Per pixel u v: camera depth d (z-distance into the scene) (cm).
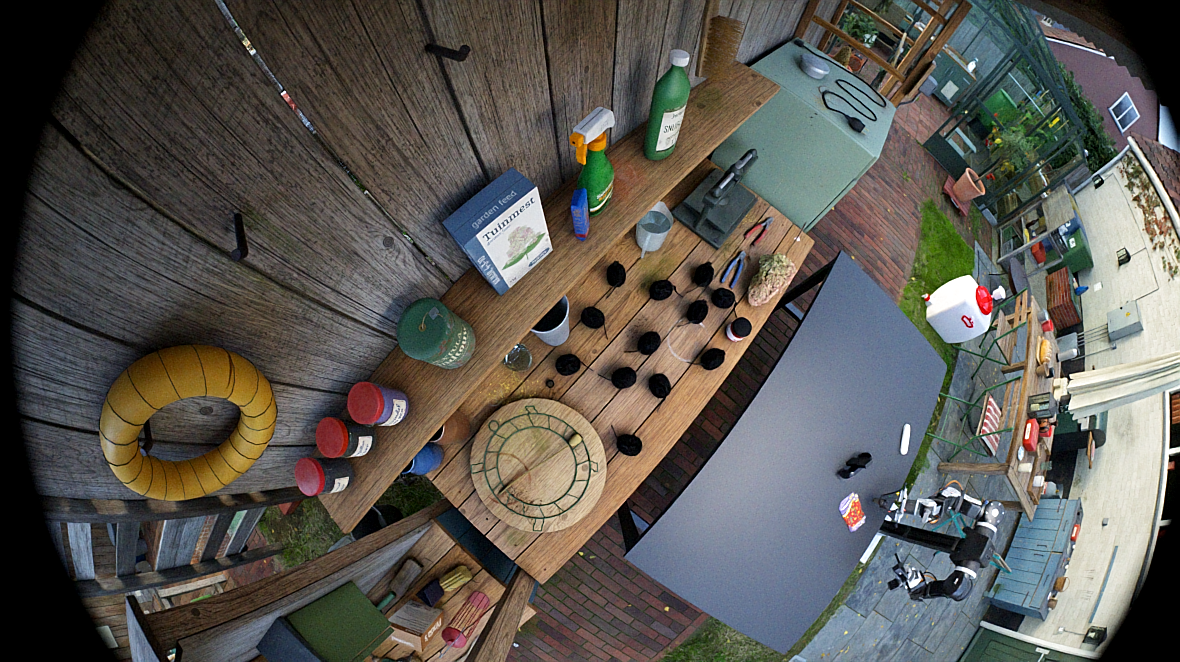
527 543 87.6
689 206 114.7
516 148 48.1
